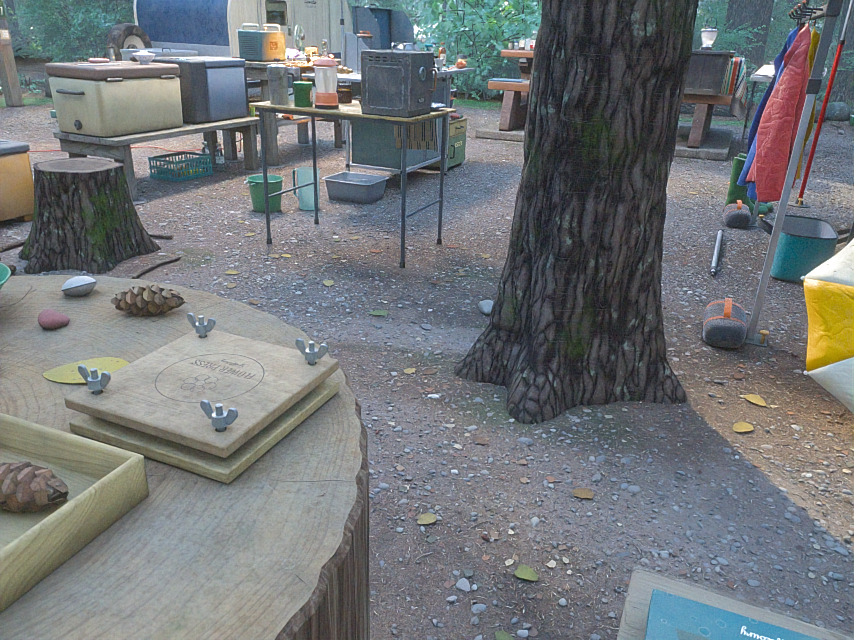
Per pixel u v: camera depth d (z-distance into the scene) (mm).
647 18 1802
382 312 2852
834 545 1642
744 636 753
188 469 582
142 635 433
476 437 2002
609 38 1826
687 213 4663
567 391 2164
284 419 643
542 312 2110
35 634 431
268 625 443
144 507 544
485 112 9975
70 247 3188
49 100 9170
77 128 4222
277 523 532
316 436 645
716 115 10573
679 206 4850
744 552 1604
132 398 619
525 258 2180
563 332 2118
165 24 8378
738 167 4546
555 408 2128
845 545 1644
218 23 8073
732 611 846
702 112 6700
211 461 578
